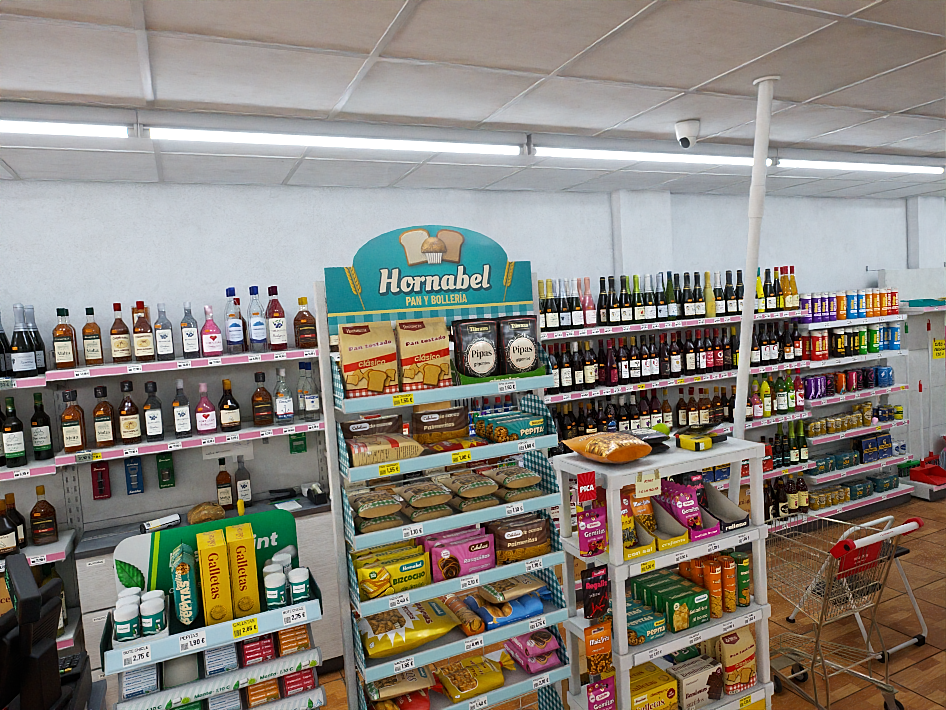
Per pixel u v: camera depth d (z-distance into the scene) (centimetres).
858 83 234.4
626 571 206.7
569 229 423.3
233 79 192.2
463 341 180.5
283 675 165.6
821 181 452.2
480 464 375.7
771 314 449.5
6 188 293.2
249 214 338.2
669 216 446.1
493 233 399.6
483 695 184.3
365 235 365.1
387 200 369.9
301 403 325.6
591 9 161.9
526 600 195.2
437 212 383.3
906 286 551.4
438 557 180.5
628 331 396.2
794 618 352.2
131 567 167.2
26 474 266.4
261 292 342.0
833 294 479.8
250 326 307.7
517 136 270.0
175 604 155.1
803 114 273.3
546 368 193.6
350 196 360.7
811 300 475.8
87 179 304.7
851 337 489.8
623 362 399.5
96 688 191.6
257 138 228.4
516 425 187.9
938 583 381.7
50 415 296.5
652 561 210.8
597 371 401.0
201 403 323.8
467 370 180.8
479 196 394.7
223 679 159.4
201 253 328.9
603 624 204.9
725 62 205.3
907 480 537.6
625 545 217.9
